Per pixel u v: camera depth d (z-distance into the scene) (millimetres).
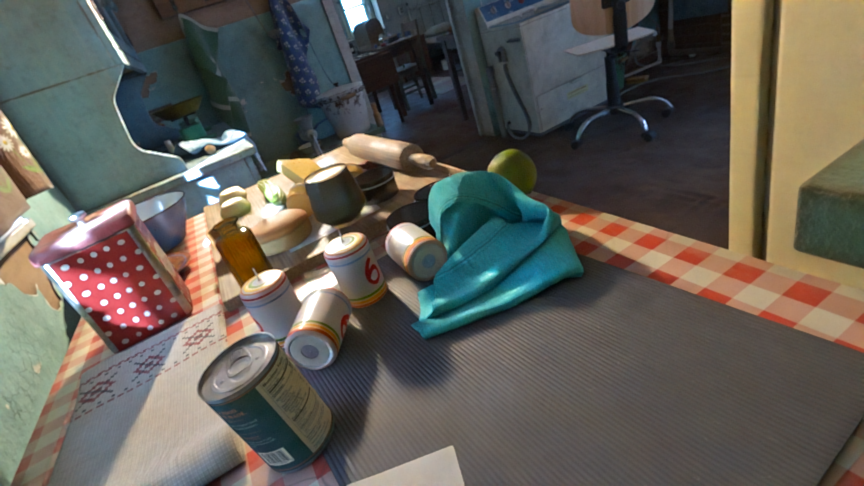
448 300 483
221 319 629
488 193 568
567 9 2886
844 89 636
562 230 536
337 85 2567
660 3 3849
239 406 328
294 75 2556
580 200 2188
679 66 3591
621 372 358
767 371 322
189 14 2340
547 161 2729
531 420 345
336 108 2507
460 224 550
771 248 839
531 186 671
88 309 608
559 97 3057
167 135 2041
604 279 462
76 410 545
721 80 3032
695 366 343
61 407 569
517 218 587
